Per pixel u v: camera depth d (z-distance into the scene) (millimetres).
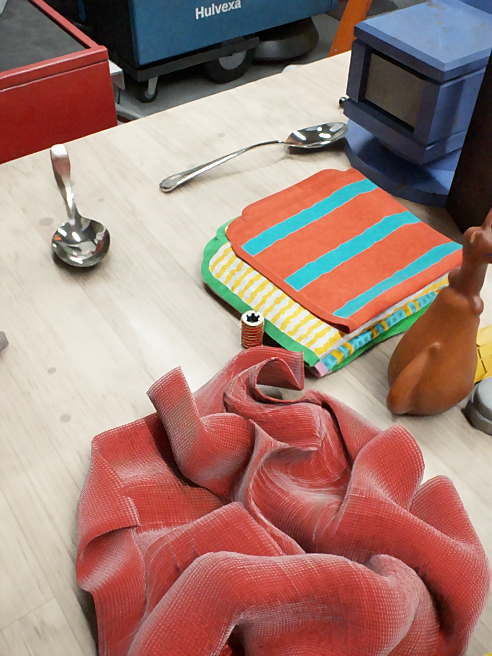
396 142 558
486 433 415
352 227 506
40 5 760
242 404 397
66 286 503
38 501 379
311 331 436
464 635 309
